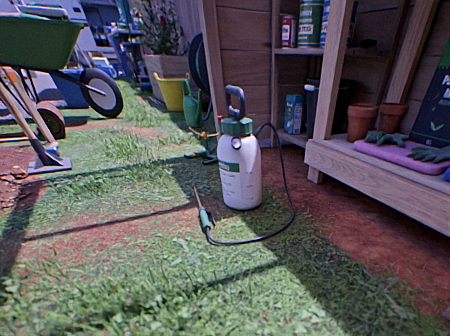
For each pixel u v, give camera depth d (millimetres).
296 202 1026
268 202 1019
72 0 6217
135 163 1332
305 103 1480
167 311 574
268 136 1637
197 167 1311
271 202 1019
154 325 505
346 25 784
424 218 734
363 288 648
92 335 519
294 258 733
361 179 889
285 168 1338
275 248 774
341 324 559
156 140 1624
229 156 794
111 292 595
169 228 846
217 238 806
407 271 705
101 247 753
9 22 1515
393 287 655
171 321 553
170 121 2180
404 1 953
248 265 708
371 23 1117
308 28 1080
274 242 799
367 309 595
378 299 618
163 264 697
